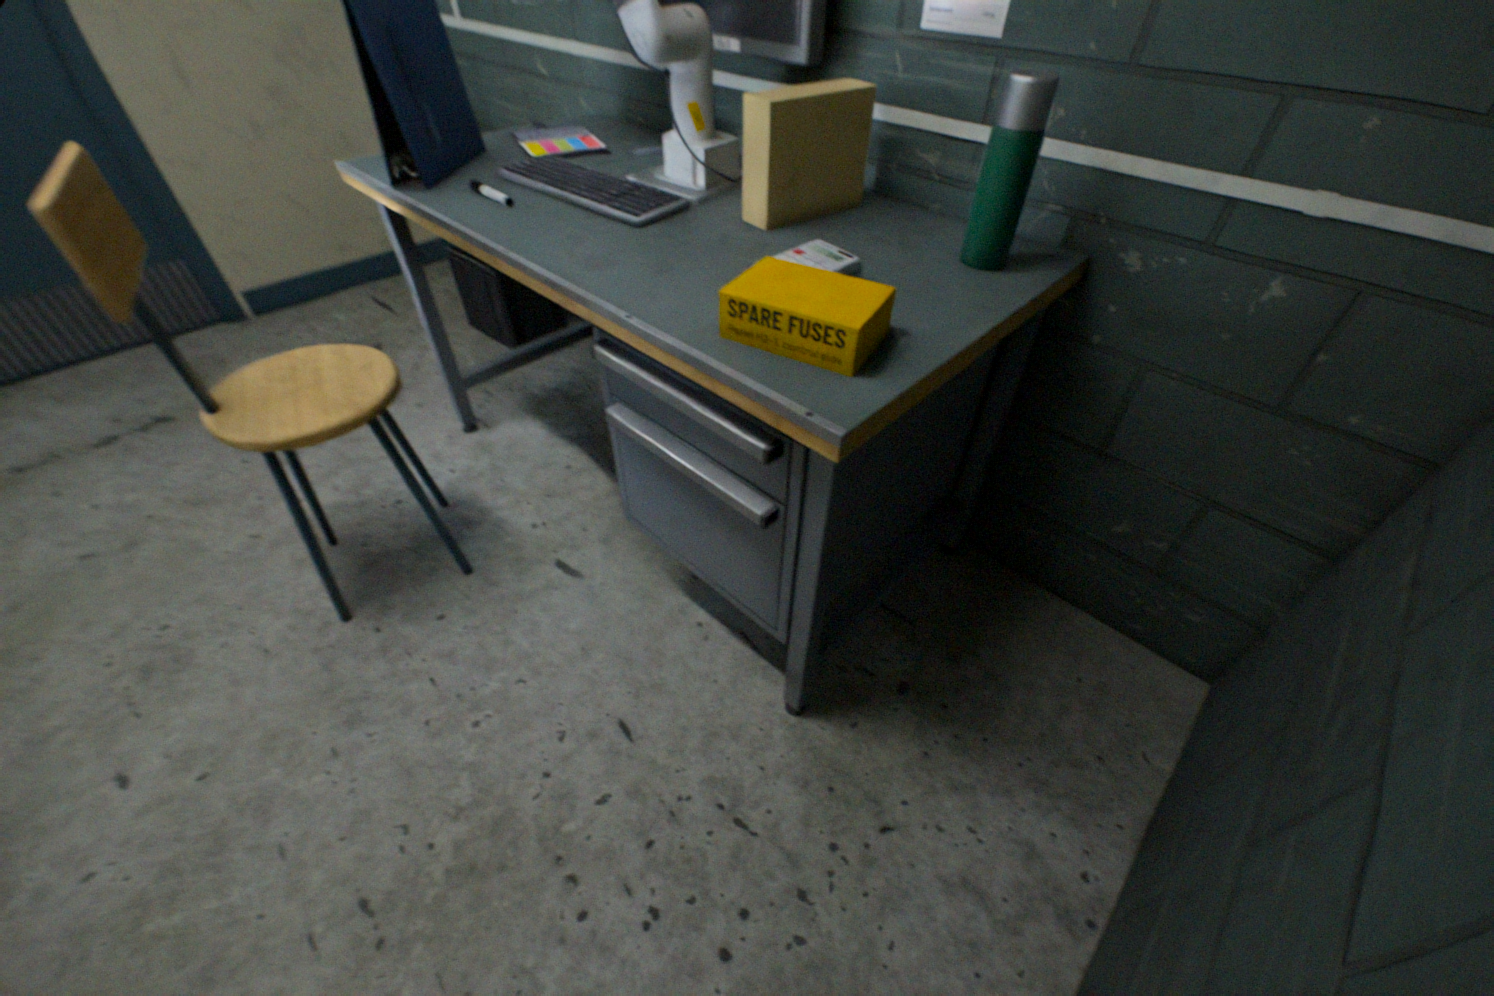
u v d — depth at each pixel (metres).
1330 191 0.814
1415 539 0.798
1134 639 1.362
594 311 0.901
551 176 1.243
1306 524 1.022
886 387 0.743
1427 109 0.725
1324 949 0.481
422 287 1.551
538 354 1.901
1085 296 1.083
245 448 1.062
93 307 2.044
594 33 1.585
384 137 1.176
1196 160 0.890
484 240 1.049
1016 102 0.840
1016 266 1.009
